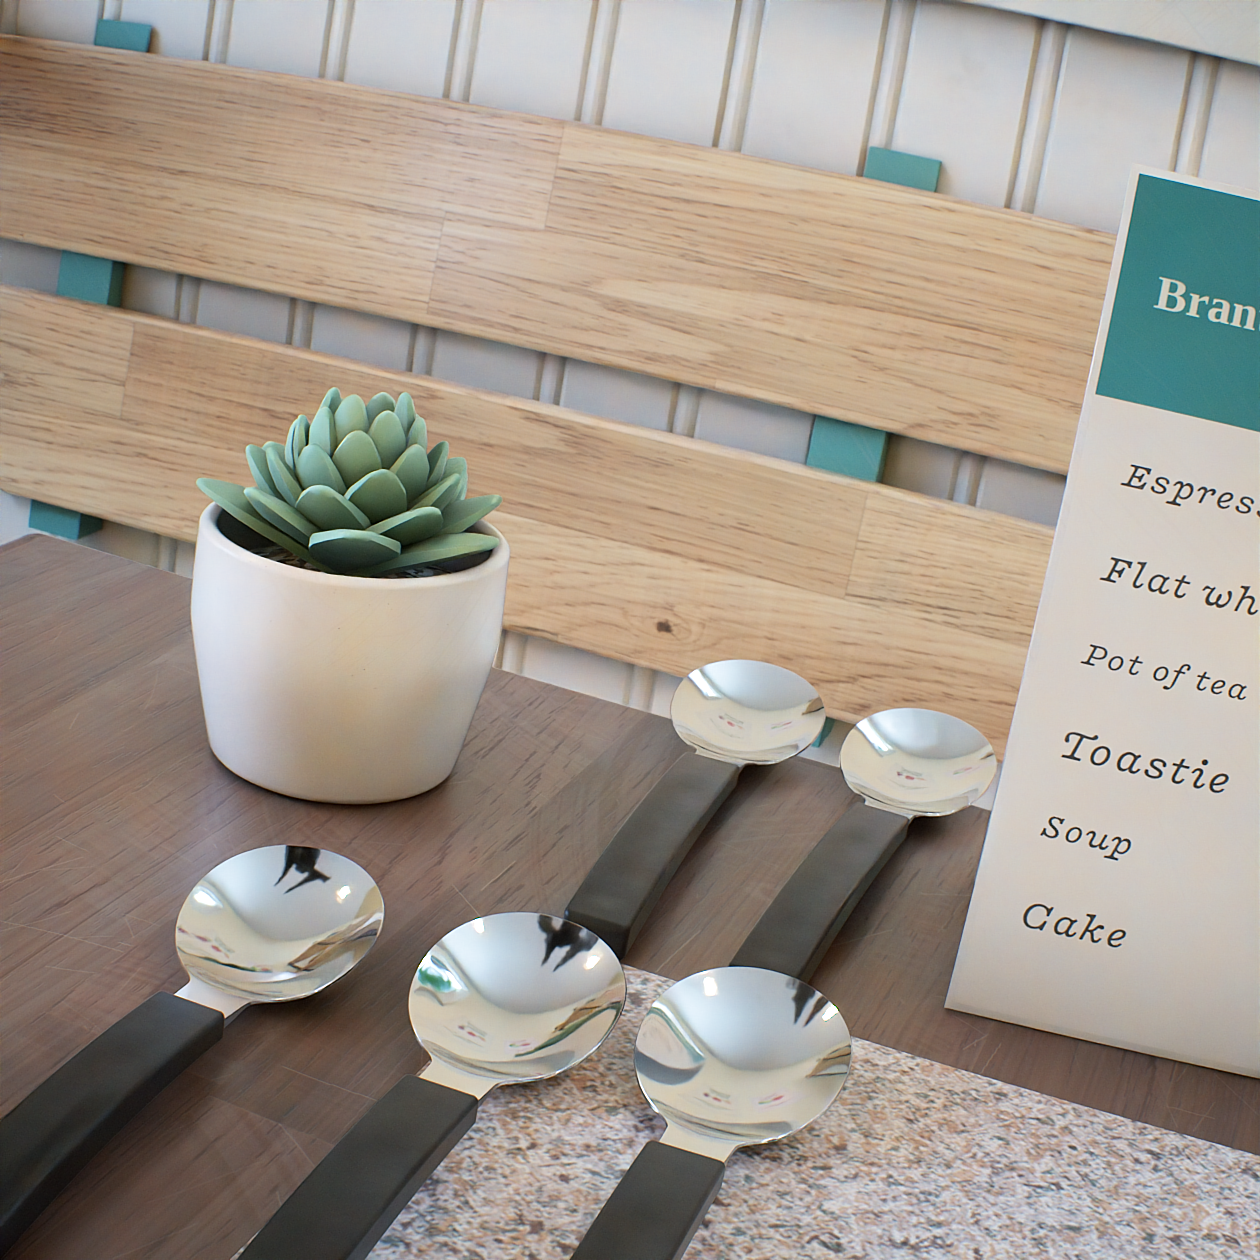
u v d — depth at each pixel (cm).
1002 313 106.1
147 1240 35.5
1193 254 44.7
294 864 47.0
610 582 115.3
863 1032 46.7
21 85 122.0
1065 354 105.4
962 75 105.4
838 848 52.5
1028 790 47.1
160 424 122.6
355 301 117.3
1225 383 44.9
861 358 108.8
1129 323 45.2
